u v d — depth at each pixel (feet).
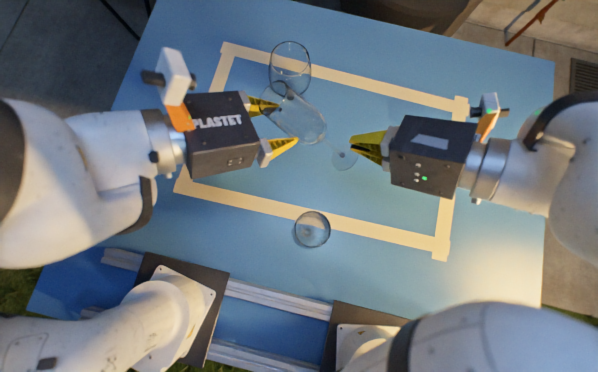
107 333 0.929
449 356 0.439
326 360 1.632
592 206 0.633
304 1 5.162
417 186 1.230
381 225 1.920
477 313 0.452
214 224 1.893
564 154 0.846
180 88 0.779
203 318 1.647
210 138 1.012
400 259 1.878
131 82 2.091
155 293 1.436
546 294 4.207
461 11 2.908
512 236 1.929
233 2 2.257
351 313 1.688
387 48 2.207
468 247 1.906
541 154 0.886
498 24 5.096
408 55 2.199
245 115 1.122
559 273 4.276
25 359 0.782
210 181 1.953
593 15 4.480
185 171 1.961
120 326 1.003
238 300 1.799
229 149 1.036
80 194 0.668
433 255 1.888
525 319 0.404
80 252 1.833
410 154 1.065
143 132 0.908
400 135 1.117
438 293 1.839
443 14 2.886
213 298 1.671
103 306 1.770
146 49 2.150
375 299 1.821
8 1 4.999
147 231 1.872
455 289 1.847
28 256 0.604
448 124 1.070
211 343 1.654
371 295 1.826
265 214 1.916
